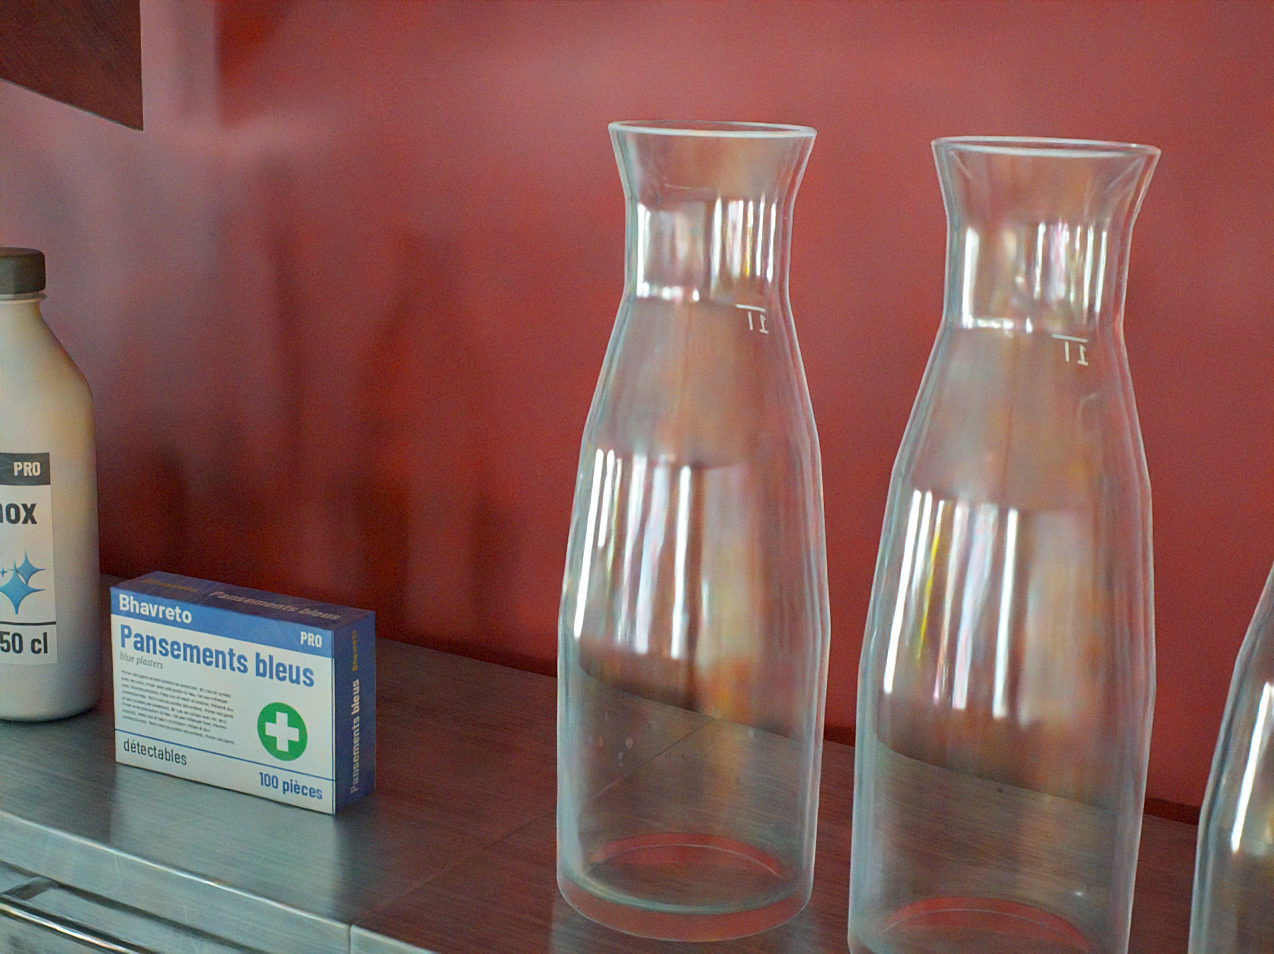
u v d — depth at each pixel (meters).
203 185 1.026
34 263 0.831
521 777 0.812
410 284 0.966
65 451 0.834
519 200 0.924
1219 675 0.789
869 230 0.834
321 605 0.781
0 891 1.178
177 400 1.063
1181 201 0.763
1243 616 0.780
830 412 0.859
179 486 1.074
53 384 0.829
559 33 0.896
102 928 1.077
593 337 0.916
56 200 1.084
